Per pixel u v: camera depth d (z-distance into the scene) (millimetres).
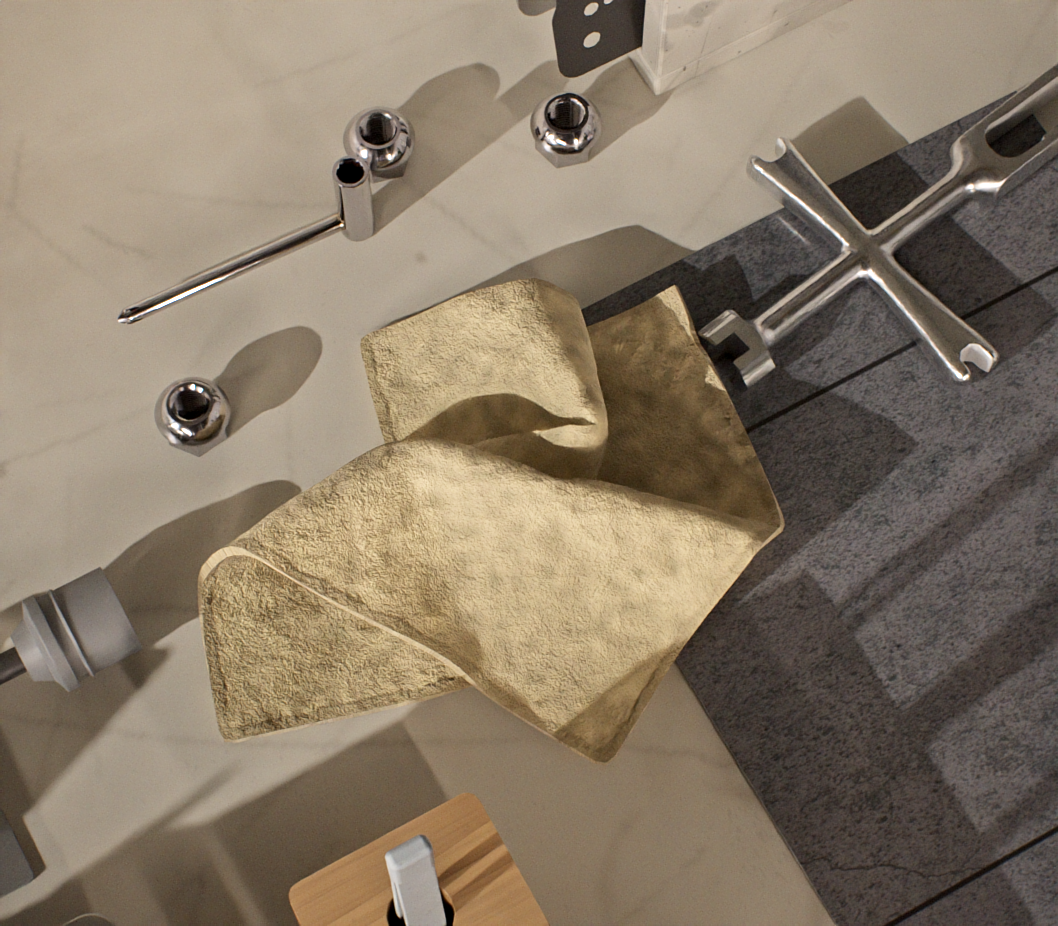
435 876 638
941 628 776
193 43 863
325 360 815
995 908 741
